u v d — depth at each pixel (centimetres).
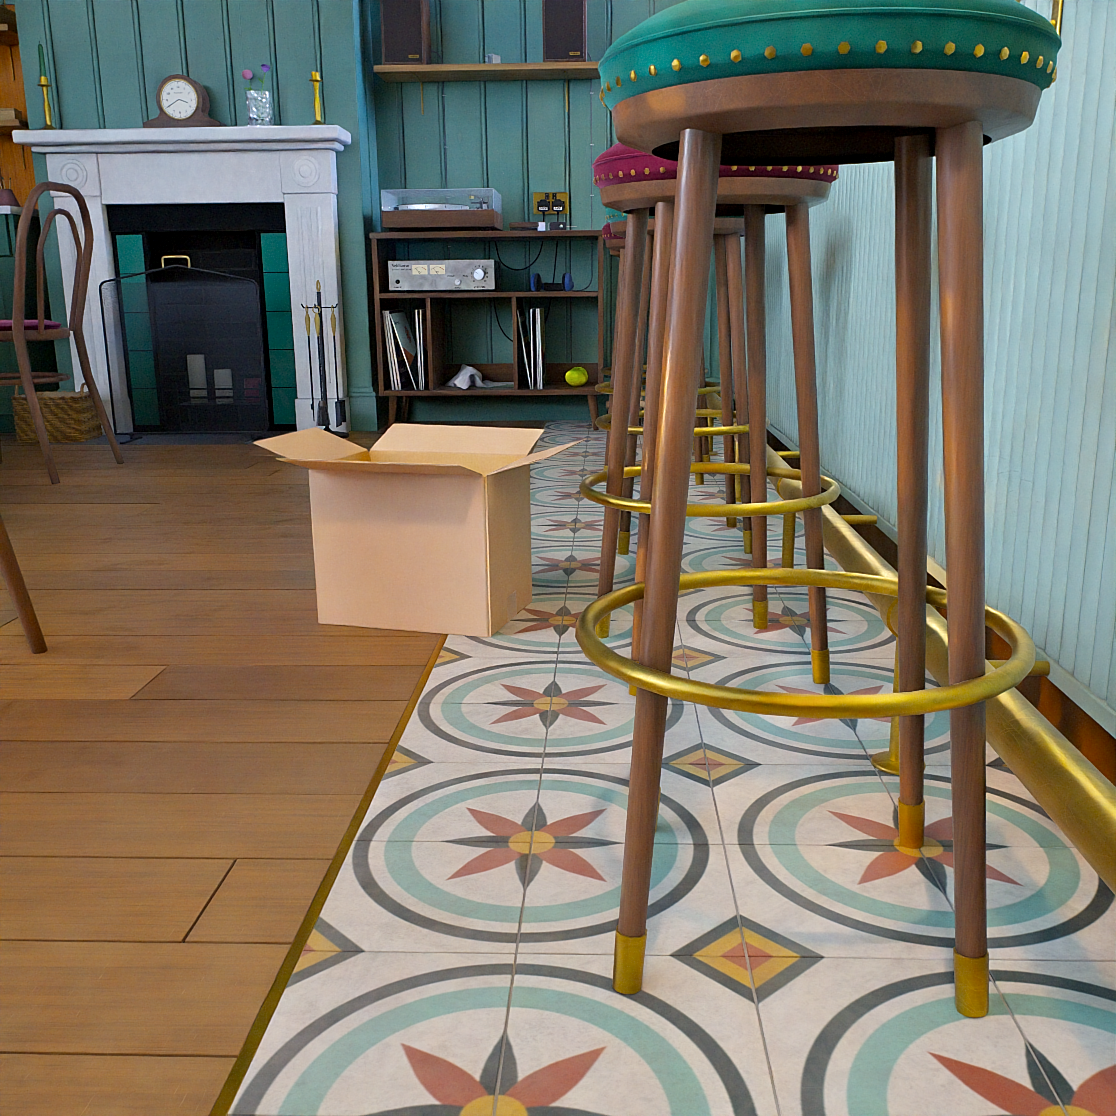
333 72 426.8
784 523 214.5
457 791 128.2
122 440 436.4
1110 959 95.1
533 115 460.6
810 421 154.2
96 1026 87.8
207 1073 82.3
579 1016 88.3
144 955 97.1
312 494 187.6
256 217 437.8
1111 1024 86.7
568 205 468.9
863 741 141.0
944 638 112.8
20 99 466.7
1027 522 138.4
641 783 87.7
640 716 87.0
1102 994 90.4
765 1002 89.8
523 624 191.7
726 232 227.6
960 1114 77.5
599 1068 82.4
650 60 77.1
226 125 428.3
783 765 134.2
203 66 428.0
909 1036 85.6
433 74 443.2
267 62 426.8
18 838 118.2
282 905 104.7
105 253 439.0
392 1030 86.9
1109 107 115.4
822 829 118.4
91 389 367.7
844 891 106.2
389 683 163.6
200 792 128.8
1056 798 80.9
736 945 97.7
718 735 143.5
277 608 203.4
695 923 101.2
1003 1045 84.5
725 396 257.5
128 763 136.9
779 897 105.3
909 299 97.6
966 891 86.1
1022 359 139.5
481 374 481.2
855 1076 81.3
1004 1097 79.1
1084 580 121.5
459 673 167.5
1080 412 122.7
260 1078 81.8
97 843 116.9
